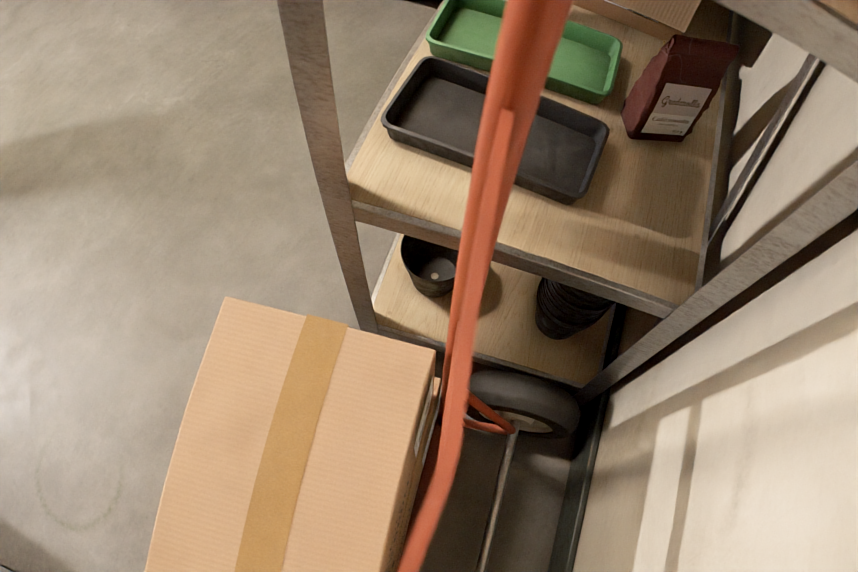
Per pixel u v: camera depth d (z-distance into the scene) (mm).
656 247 607
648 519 644
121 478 769
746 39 742
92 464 751
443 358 1013
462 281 385
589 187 594
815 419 388
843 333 379
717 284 518
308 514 477
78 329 775
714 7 756
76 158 807
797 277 460
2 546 651
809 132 491
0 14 736
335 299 964
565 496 1019
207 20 956
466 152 521
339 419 503
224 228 910
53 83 794
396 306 873
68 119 805
